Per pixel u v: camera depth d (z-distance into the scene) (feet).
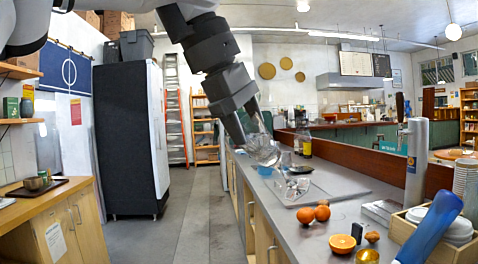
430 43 20.167
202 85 1.231
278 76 23.348
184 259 6.266
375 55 18.062
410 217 1.579
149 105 8.649
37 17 0.575
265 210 2.876
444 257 1.108
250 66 20.224
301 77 23.585
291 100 23.625
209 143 20.238
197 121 20.029
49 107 15.404
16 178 4.069
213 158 19.632
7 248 2.579
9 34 0.490
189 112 19.917
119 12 10.369
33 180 3.329
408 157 2.229
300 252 1.798
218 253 6.589
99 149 8.524
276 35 20.826
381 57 18.140
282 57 23.286
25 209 2.606
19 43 0.587
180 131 19.927
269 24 17.997
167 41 19.356
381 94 24.736
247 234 5.790
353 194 2.879
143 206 8.831
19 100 4.329
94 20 8.947
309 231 2.150
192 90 19.837
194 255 6.493
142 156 8.726
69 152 9.883
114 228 8.151
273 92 23.388
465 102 17.584
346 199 2.854
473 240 1.032
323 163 5.117
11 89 4.030
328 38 21.527
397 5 12.879
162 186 9.378
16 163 4.129
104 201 8.648
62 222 3.469
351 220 2.245
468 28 14.144
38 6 0.545
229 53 1.151
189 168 19.256
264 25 18.202
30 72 3.975
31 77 4.313
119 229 8.095
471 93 16.689
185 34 1.060
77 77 7.015
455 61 18.245
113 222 8.699
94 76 8.338
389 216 2.009
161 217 9.398
